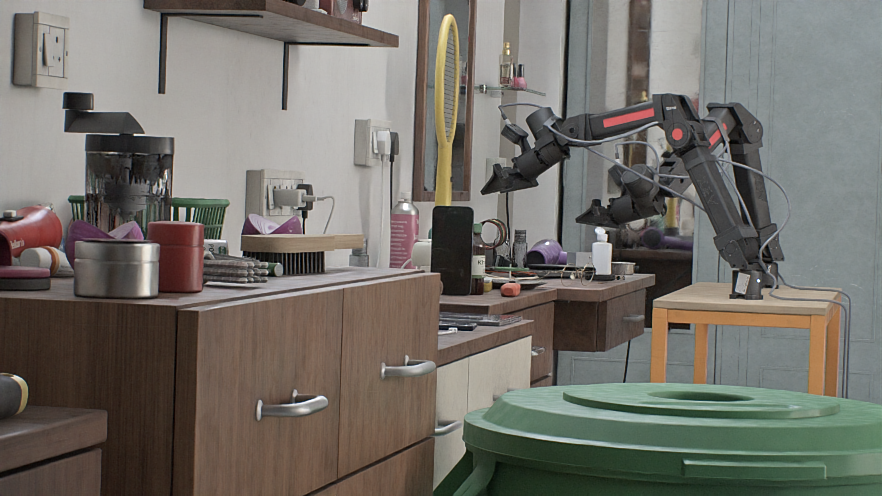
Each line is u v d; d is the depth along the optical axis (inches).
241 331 75.06
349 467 89.92
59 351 71.60
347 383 89.09
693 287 201.97
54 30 104.04
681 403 107.35
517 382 143.18
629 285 193.99
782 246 247.53
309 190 144.58
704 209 186.11
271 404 78.85
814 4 246.21
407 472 100.08
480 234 210.26
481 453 106.94
